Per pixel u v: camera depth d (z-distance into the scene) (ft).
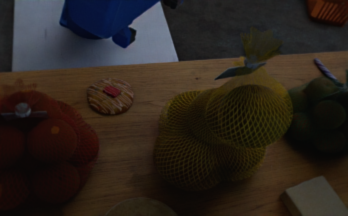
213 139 2.045
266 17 7.820
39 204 2.086
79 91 2.614
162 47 3.571
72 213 2.088
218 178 2.331
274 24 7.721
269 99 1.735
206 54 6.806
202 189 2.245
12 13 6.569
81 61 3.281
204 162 2.107
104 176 2.258
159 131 2.528
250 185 2.398
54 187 1.930
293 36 7.588
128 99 2.604
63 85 2.621
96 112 2.532
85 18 0.981
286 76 3.083
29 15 3.518
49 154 1.872
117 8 0.940
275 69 3.111
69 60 3.264
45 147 1.856
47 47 3.311
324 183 2.402
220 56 6.839
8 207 1.923
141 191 2.241
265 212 2.301
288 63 3.187
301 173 2.524
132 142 2.438
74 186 2.014
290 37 7.550
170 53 3.540
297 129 2.552
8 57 5.949
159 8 3.923
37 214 2.051
